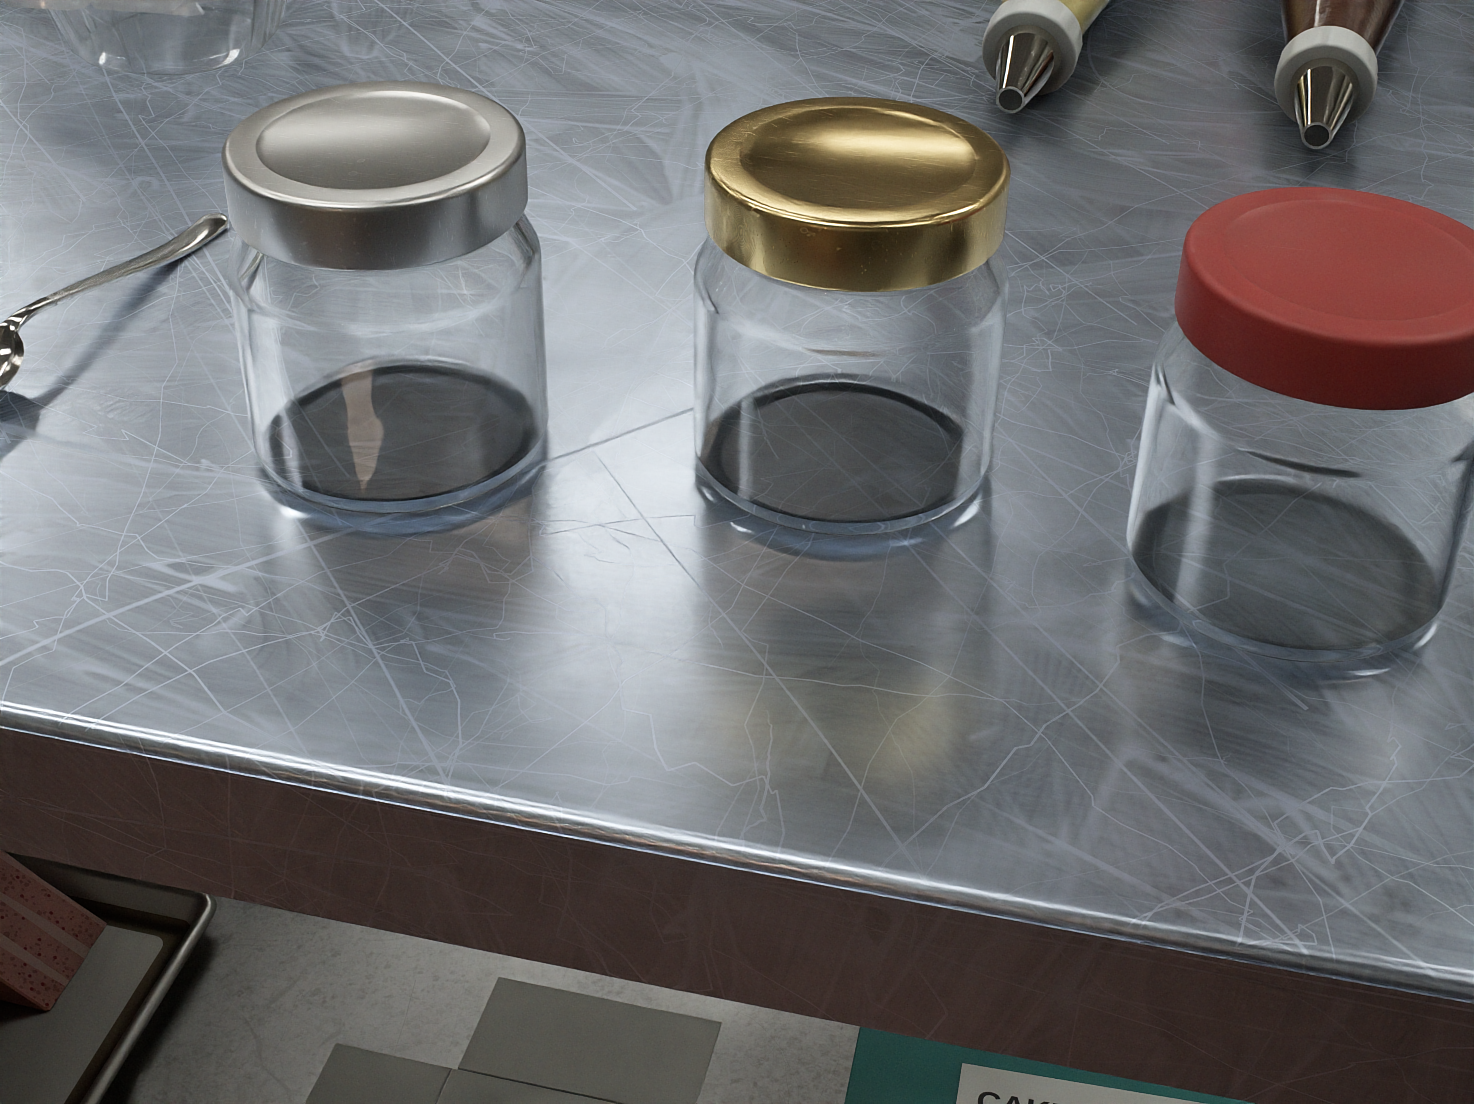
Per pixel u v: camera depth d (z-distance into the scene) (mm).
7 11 736
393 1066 1179
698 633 438
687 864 387
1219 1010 375
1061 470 492
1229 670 429
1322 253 414
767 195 429
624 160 634
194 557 458
